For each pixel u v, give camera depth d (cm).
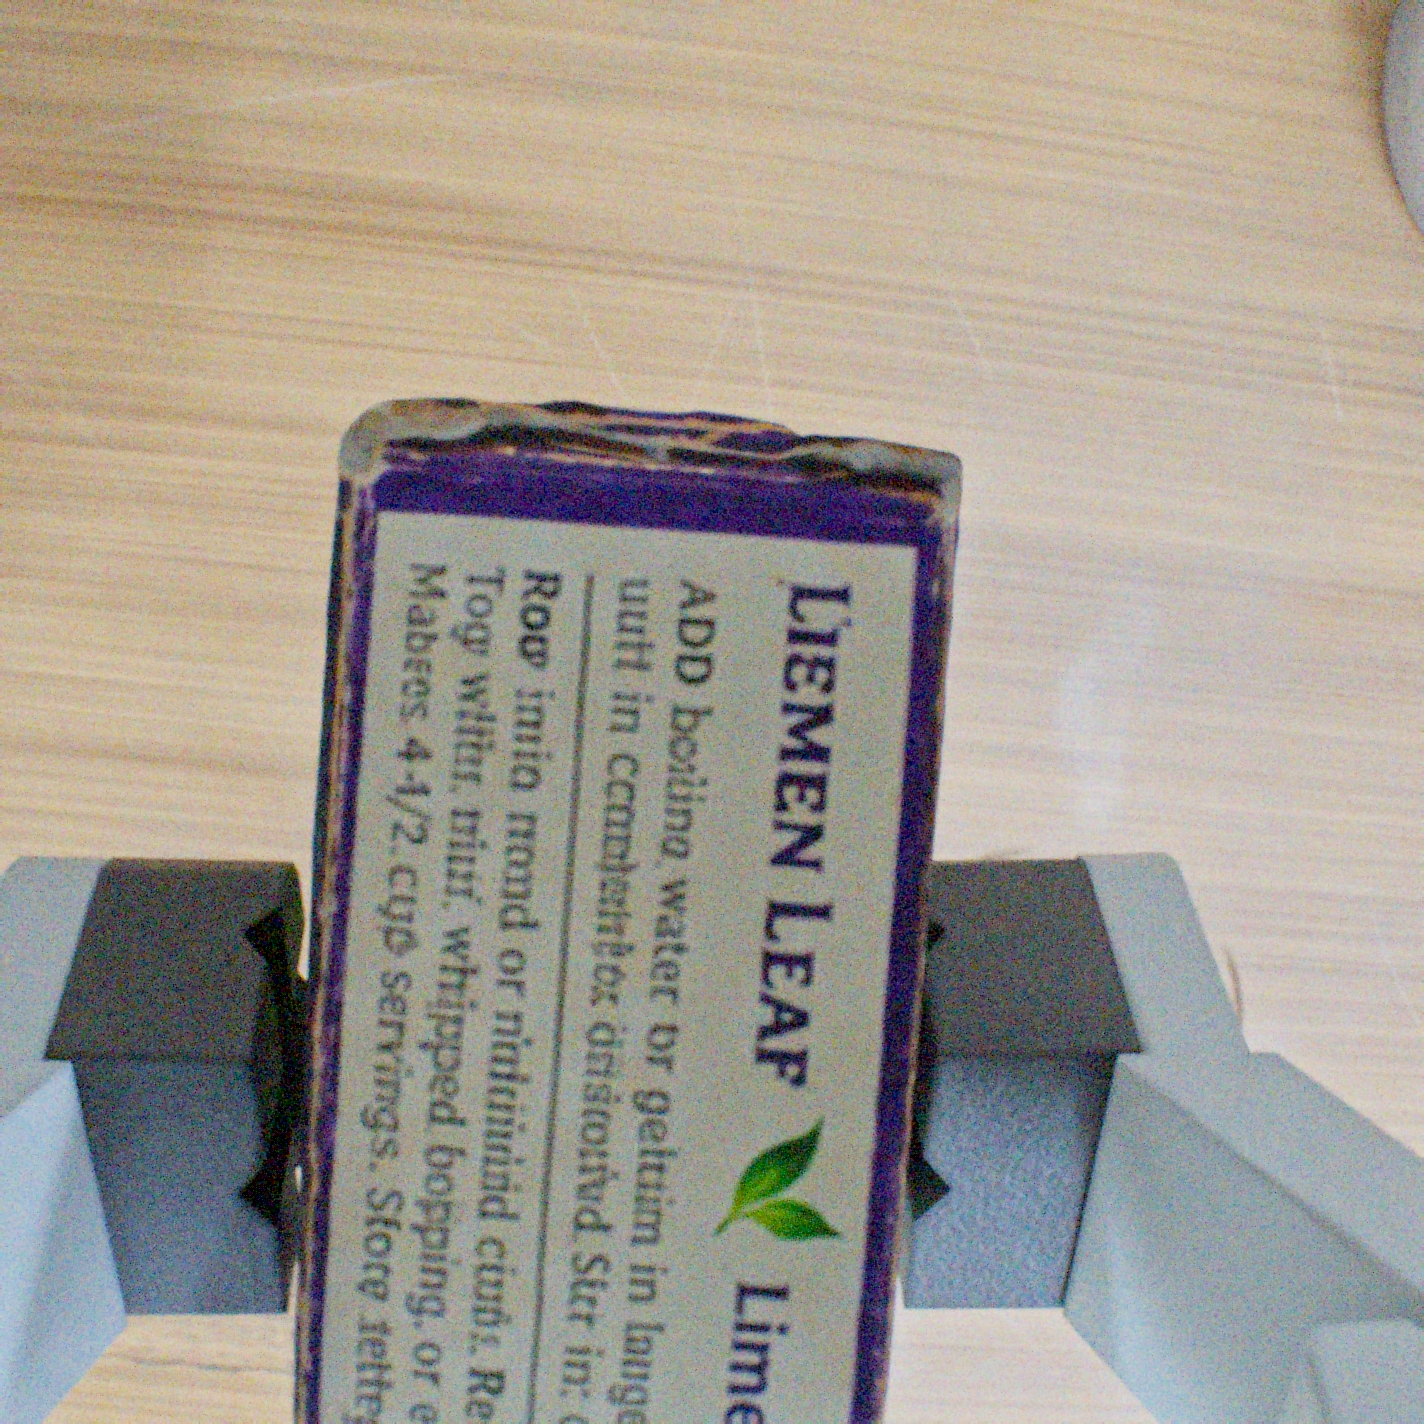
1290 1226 8.4
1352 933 35.9
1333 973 36.2
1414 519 33.7
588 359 32.1
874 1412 9.0
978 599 33.6
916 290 32.0
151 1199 9.5
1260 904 35.6
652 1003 9.0
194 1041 9.1
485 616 8.9
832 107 31.1
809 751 8.9
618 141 31.1
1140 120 31.4
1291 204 32.0
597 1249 9.0
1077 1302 10.0
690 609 8.9
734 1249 9.0
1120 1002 9.5
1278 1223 8.5
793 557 8.9
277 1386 37.4
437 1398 8.9
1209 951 9.8
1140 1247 9.4
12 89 30.2
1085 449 33.0
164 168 30.7
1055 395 32.7
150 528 32.4
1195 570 33.7
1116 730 34.5
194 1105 9.2
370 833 8.9
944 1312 37.8
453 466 8.9
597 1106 9.0
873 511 8.9
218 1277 9.9
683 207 31.4
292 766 33.8
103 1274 9.6
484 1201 8.9
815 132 31.2
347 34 30.3
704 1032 9.0
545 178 31.2
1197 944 9.8
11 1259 8.9
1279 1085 9.0
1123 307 32.3
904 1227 10.1
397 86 30.6
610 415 9.1
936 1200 9.7
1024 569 33.5
